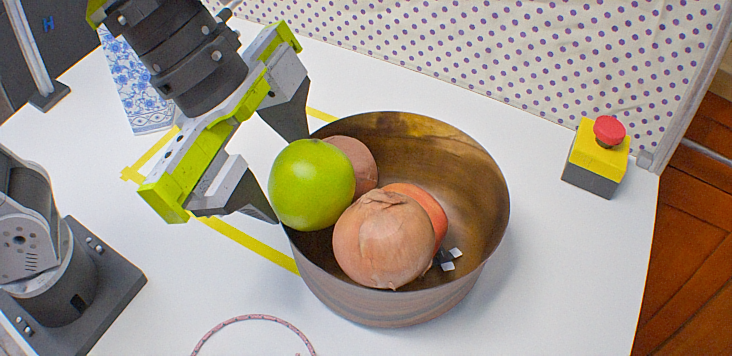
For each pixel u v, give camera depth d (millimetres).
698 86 453
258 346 412
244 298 443
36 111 627
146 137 587
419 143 495
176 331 416
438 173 507
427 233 339
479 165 456
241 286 452
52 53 1311
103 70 692
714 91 526
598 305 440
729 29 388
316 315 435
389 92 650
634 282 457
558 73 569
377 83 663
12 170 327
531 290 454
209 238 487
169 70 284
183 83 285
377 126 487
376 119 482
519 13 542
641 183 552
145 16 250
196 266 464
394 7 628
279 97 362
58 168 548
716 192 634
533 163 569
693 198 667
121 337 406
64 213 501
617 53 506
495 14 560
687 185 660
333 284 370
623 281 458
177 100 303
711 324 798
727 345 809
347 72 679
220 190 298
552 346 413
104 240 479
